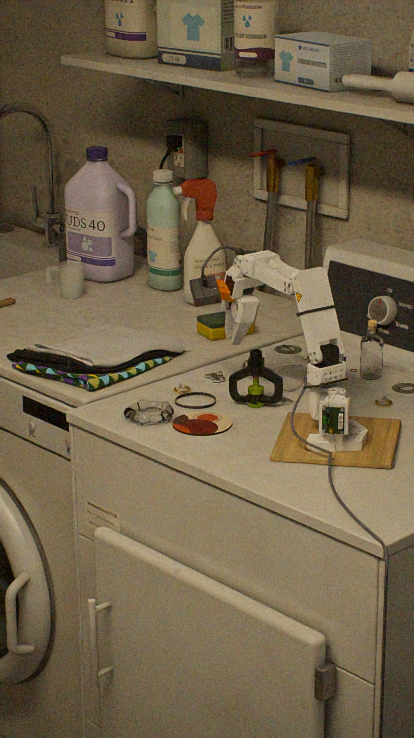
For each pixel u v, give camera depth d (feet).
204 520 7.516
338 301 9.183
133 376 8.653
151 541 7.889
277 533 7.129
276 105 10.148
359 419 7.911
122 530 8.059
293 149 10.111
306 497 7.087
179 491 7.610
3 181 12.719
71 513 8.680
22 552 8.957
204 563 7.600
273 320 9.597
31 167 12.377
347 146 9.719
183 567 7.641
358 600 6.825
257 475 7.330
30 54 12.022
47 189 11.918
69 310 9.834
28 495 8.974
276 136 10.200
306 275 7.578
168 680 7.880
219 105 10.557
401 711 7.019
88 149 10.269
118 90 11.326
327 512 6.931
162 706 7.978
